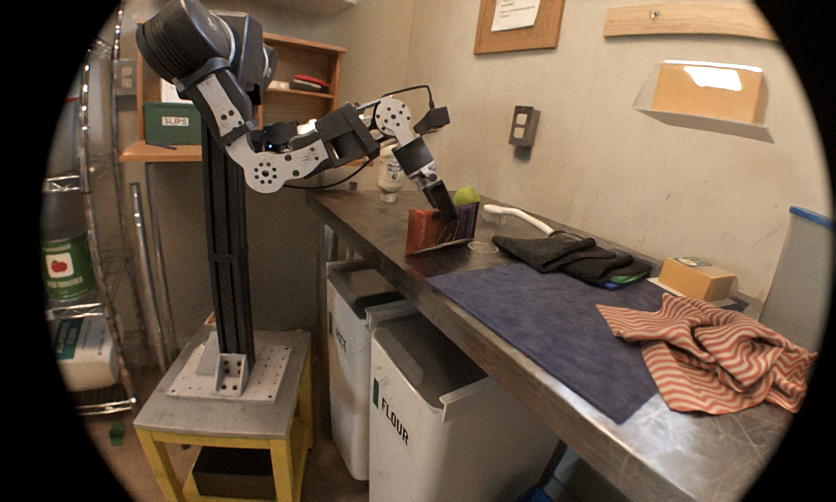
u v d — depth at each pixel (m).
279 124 0.803
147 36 0.382
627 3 0.747
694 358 0.353
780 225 0.559
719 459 0.234
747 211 0.606
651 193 0.761
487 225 0.815
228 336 0.728
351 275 0.972
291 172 0.501
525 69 1.020
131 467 0.889
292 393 0.765
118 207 1.079
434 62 1.387
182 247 1.288
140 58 0.918
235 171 0.623
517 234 0.776
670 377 0.319
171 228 1.244
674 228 0.726
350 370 0.827
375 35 1.434
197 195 1.262
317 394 1.371
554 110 0.953
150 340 1.318
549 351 0.355
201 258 1.344
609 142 0.832
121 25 0.898
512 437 0.710
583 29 0.851
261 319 1.581
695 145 0.674
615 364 0.346
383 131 0.545
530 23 0.963
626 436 0.256
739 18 0.549
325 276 0.958
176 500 0.685
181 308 1.357
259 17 1.170
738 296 0.587
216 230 0.648
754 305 0.554
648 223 0.773
